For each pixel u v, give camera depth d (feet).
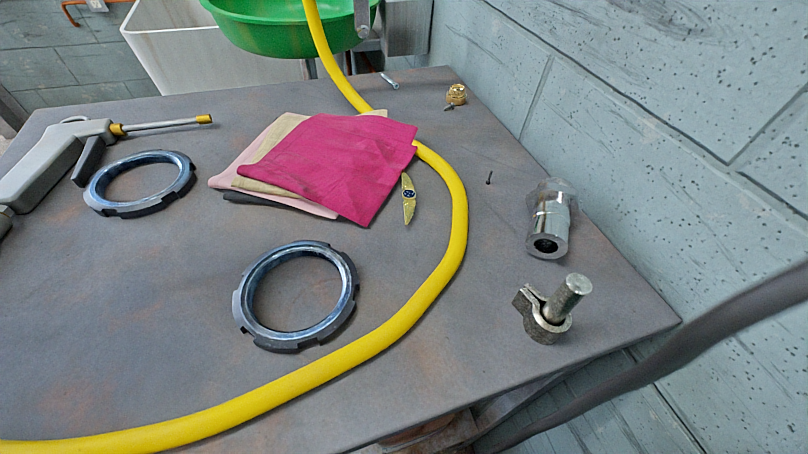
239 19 1.546
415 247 1.032
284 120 1.400
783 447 0.756
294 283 0.930
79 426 0.689
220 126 1.411
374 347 0.779
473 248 1.039
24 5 4.959
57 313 0.845
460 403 0.748
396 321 0.817
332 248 0.970
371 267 0.976
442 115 1.544
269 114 1.488
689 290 0.882
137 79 6.109
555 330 0.788
